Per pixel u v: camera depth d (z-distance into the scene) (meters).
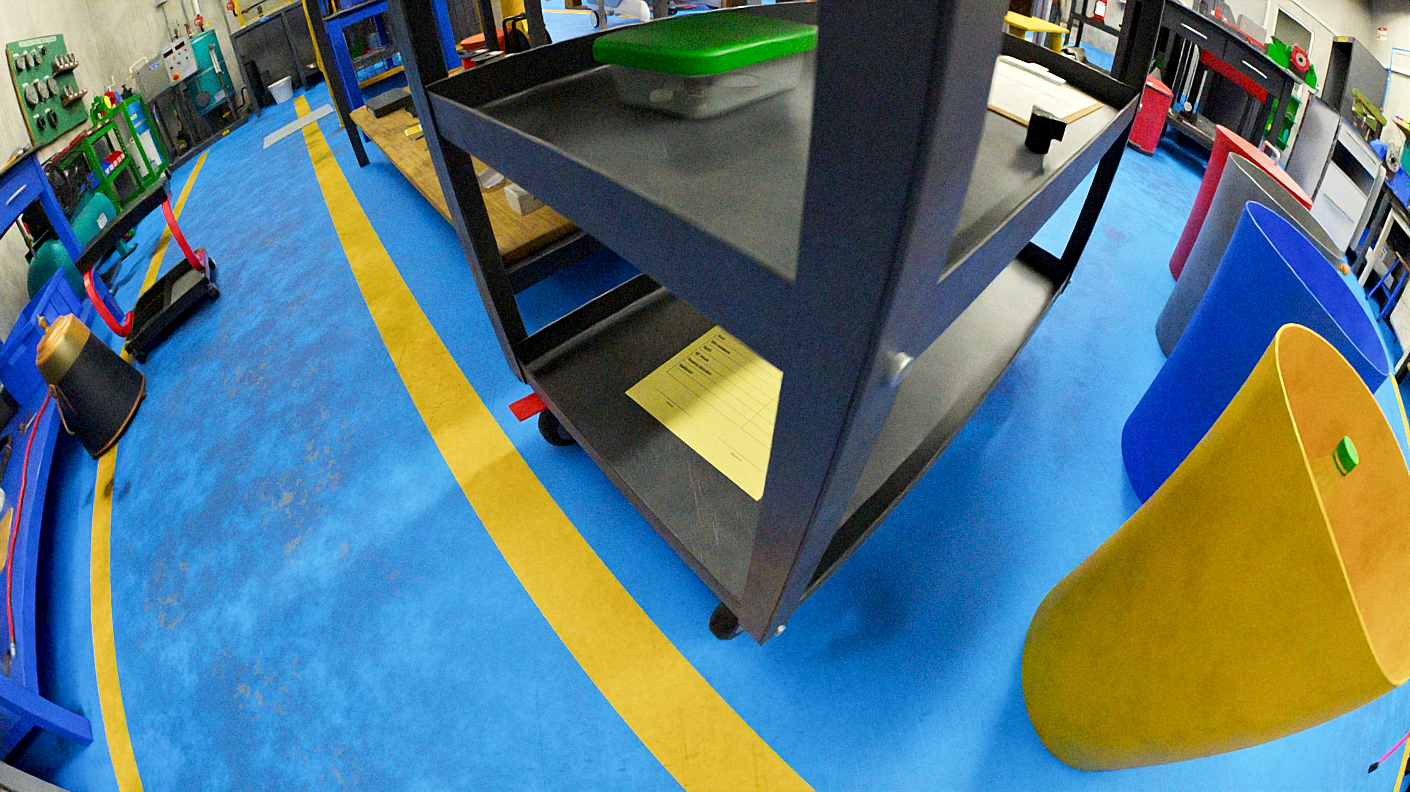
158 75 2.131
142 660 0.466
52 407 0.645
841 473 0.198
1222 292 0.410
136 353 0.934
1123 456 0.651
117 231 0.773
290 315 1.015
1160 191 1.336
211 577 0.590
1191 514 0.260
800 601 0.422
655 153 0.313
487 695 0.515
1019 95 0.430
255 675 0.497
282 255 1.220
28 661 0.252
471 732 0.484
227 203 1.670
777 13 0.562
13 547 0.372
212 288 1.094
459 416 0.787
